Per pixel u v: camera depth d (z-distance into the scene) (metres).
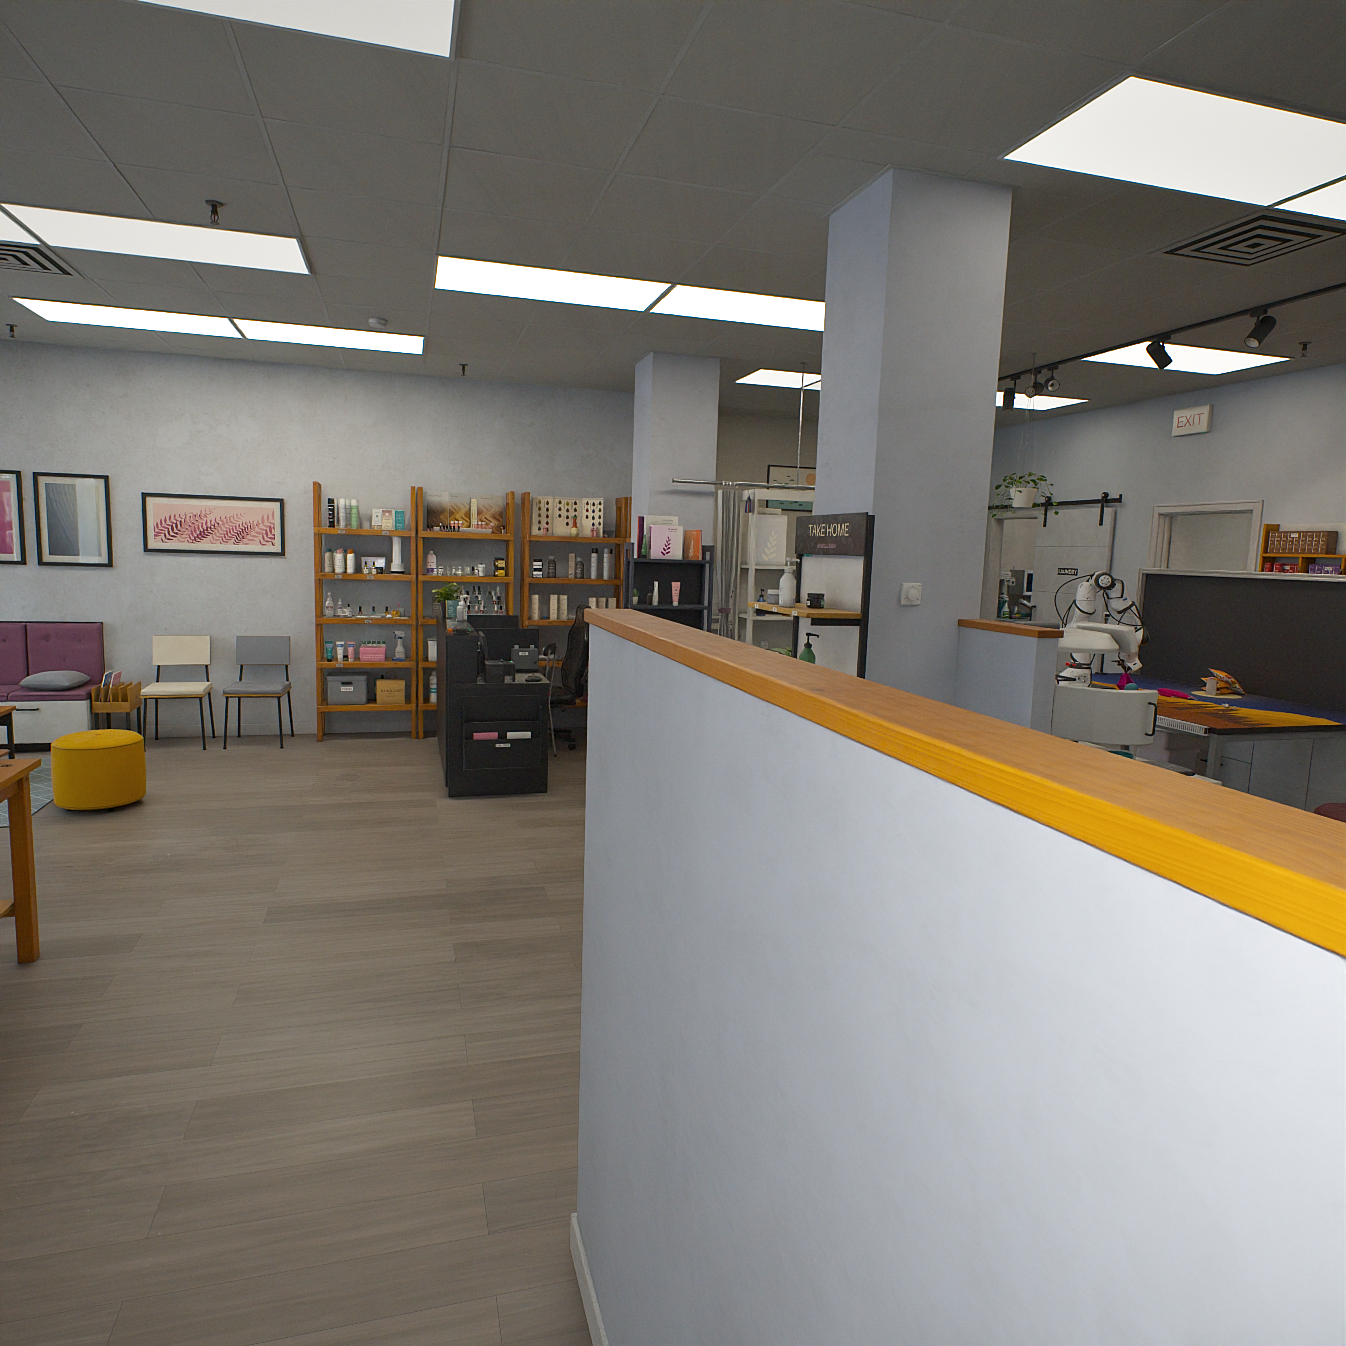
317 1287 1.957
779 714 0.934
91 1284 1.946
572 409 7.770
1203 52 2.396
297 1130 2.474
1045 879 0.547
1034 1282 0.558
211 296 5.173
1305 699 5.369
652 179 3.333
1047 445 8.594
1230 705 5.222
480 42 2.463
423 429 7.449
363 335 5.992
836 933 0.813
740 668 1.016
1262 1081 0.409
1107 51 2.406
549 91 2.715
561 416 7.751
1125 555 7.671
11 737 6.016
